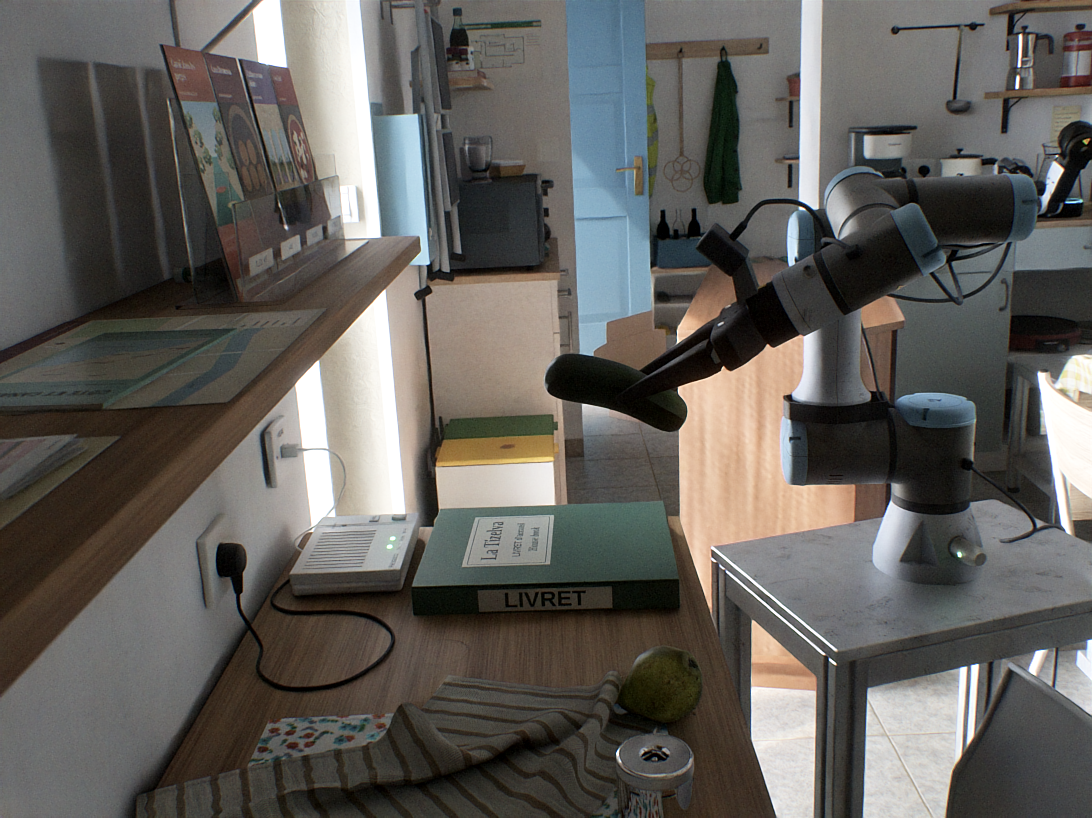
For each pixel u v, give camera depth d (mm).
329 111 2404
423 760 956
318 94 2395
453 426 3147
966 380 3774
